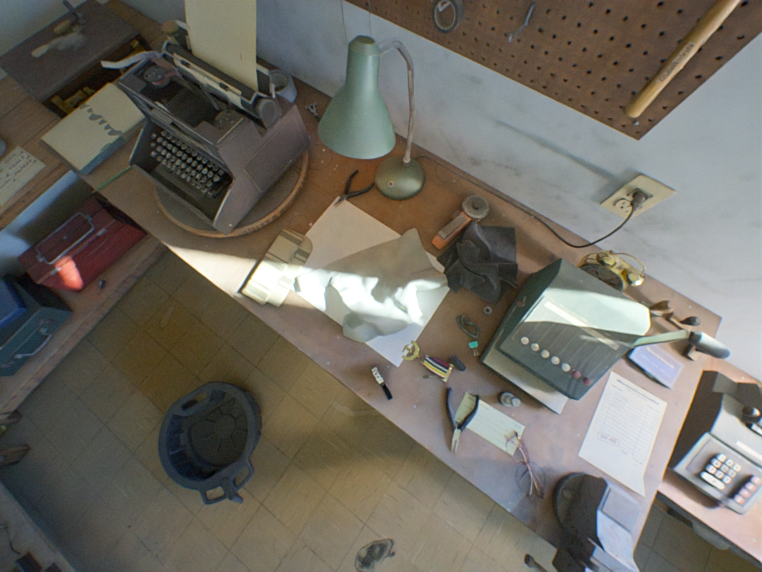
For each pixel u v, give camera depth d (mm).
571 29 421
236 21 564
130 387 1502
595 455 632
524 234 786
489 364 656
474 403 667
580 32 417
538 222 796
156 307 1623
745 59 358
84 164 851
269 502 1345
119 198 841
